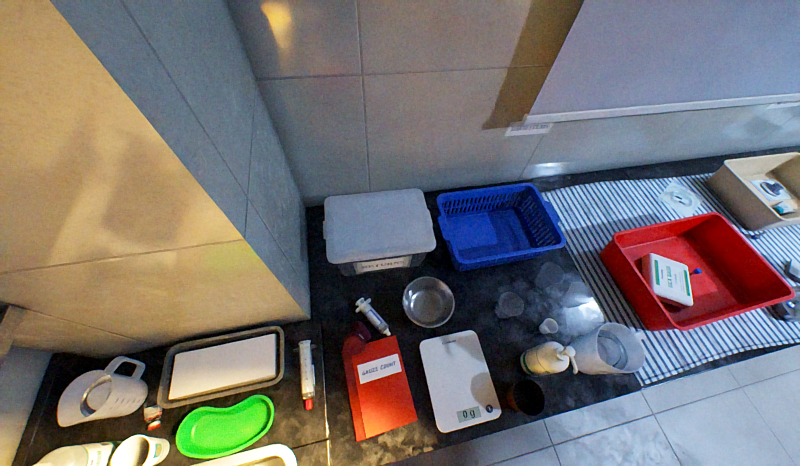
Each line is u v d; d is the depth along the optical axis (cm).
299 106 70.6
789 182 126.1
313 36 58.6
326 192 98.9
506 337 84.5
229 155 42.3
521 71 75.7
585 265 99.0
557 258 99.7
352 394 72.9
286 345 77.0
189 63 34.5
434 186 109.1
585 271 97.8
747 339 89.8
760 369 169.6
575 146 107.1
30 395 58.0
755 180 127.6
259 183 54.3
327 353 78.6
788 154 121.7
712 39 72.9
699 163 131.4
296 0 53.1
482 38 66.3
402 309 86.4
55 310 48.6
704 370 84.1
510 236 102.4
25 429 56.0
